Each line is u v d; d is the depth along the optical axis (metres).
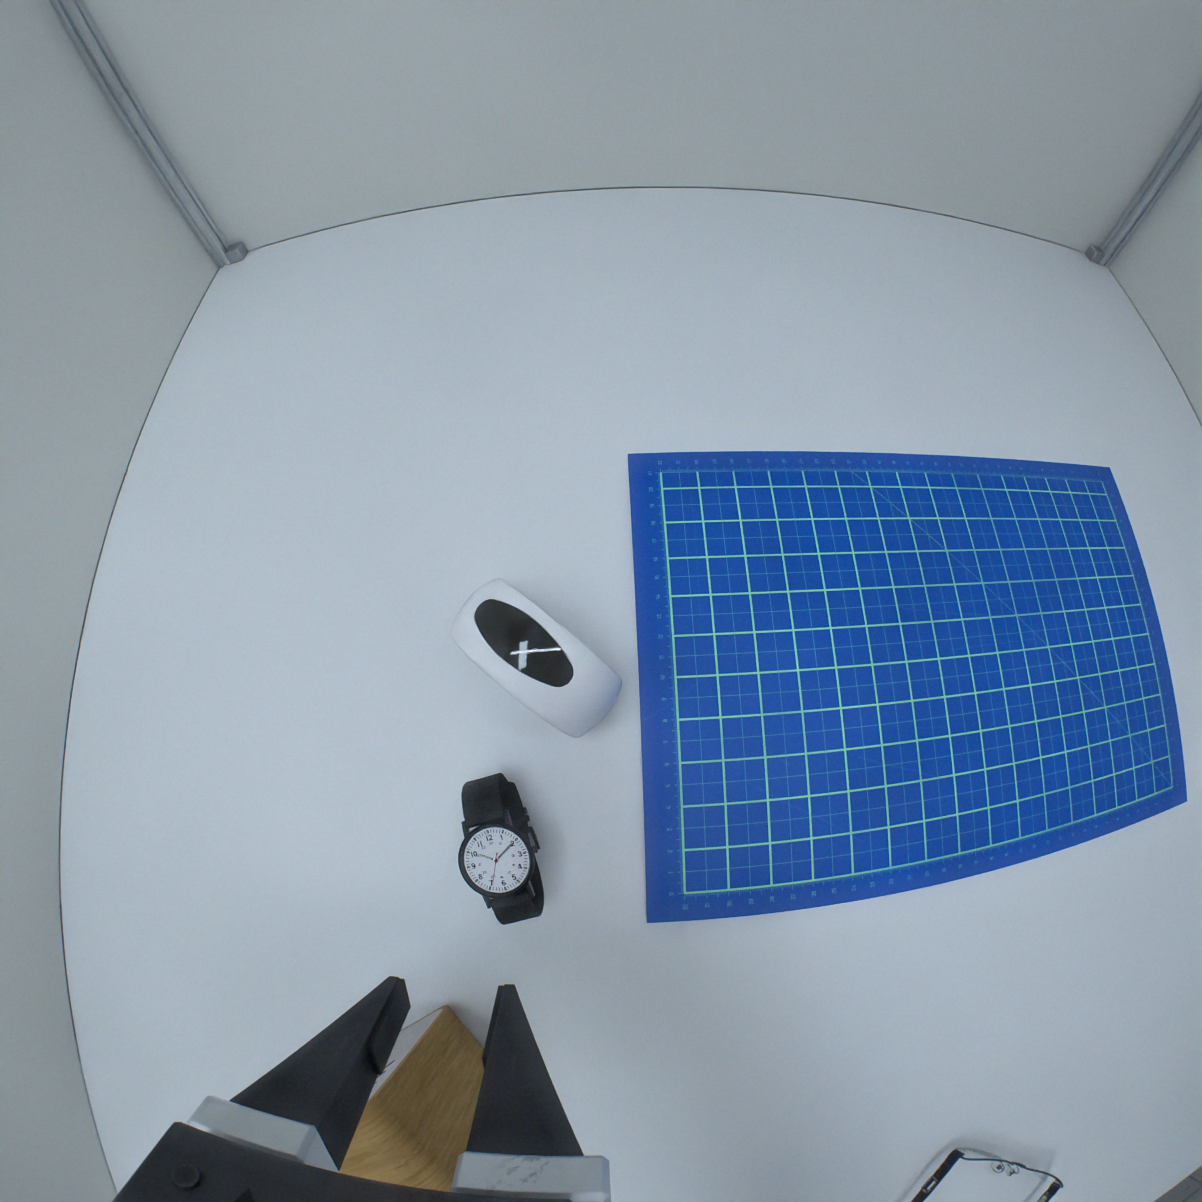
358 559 0.348
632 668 0.315
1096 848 0.252
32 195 0.218
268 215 0.458
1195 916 0.216
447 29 0.303
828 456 0.355
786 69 0.340
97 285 0.321
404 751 0.304
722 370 0.387
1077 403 0.373
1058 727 0.281
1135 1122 0.157
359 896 0.274
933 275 0.428
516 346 0.404
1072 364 0.389
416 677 0.319
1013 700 0.291
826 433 0.365
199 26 0.234
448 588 0.338
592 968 0.258
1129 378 0.385
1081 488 0.340
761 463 0.355
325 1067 0.094
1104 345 0.400
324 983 0.255
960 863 0.260
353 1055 0.100
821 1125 0.211
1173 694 0.278
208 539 0.361
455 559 0.344
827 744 0.291
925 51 0.291
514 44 0.325
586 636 0.323
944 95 0.330
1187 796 0.252
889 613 0.316
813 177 0.453
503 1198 0.056
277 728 0.311
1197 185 0.264
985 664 0.300
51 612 0.308
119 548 0.366
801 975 0.249
